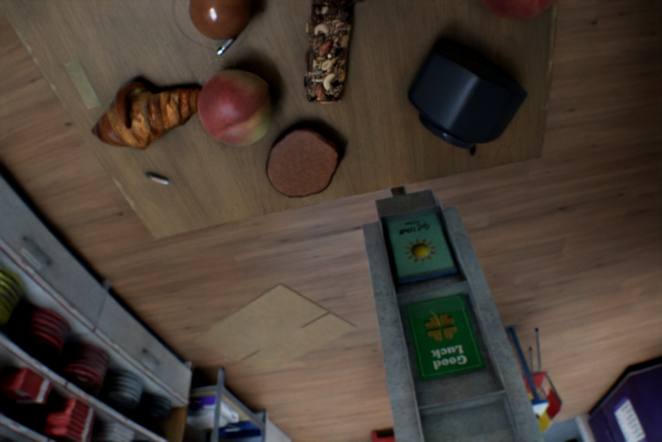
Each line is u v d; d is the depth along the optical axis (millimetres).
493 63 422
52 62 381
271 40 394
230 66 410
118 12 355
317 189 499
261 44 396
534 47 408
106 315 1920
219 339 2489
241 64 410
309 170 480
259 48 399
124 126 384
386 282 883
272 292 2154
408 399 686
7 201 1413
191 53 396
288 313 2312
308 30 376
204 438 3316
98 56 385
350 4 320
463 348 720
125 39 376
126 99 382
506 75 389
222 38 344
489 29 393
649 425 3102
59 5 340
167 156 486
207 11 315
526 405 623
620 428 3660
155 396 2289
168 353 2421
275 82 428
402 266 874
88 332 1785
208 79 387
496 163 525
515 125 482
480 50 411
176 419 2419
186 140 472
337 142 490
